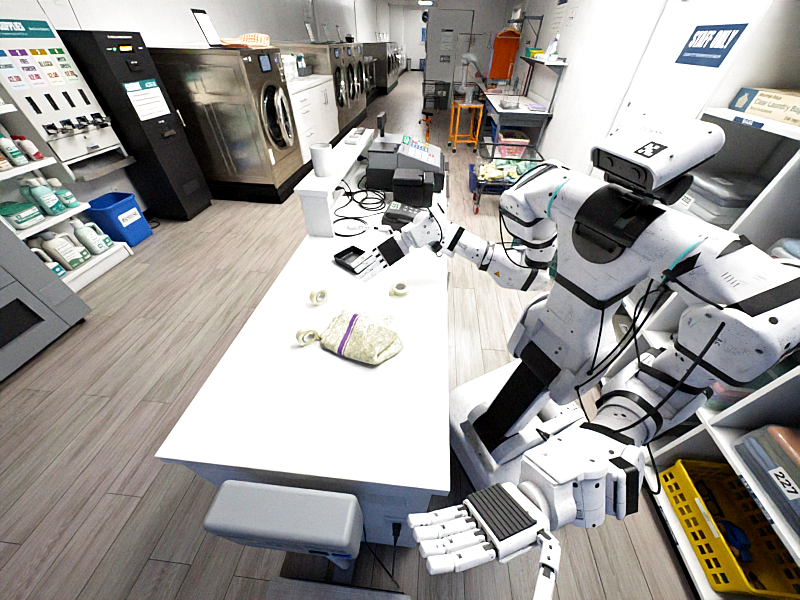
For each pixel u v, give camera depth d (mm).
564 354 741
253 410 641
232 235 2938
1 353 1596
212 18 3767
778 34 1007
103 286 2315
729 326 380
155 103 2603
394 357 756
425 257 1102
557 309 676
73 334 1948
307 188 1063
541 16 4213
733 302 383
